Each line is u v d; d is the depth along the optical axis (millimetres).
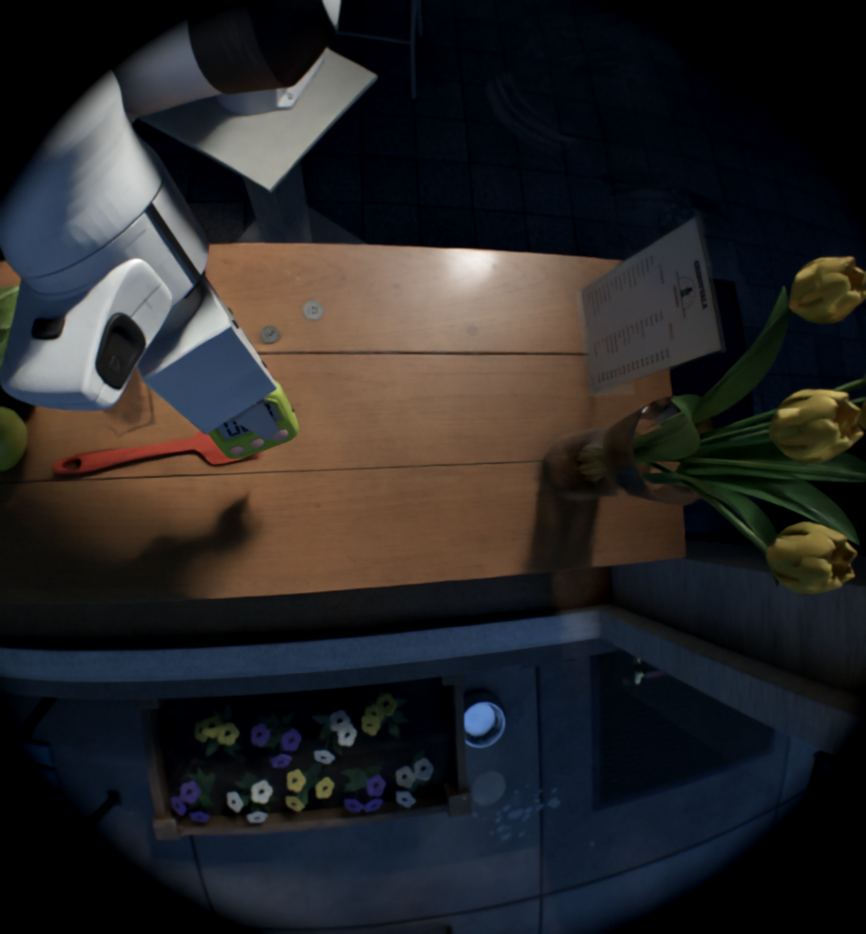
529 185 1636
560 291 578
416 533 517
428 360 538
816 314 217
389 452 520
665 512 576
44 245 155
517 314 564
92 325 174
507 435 547
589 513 557
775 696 475
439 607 867
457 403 540
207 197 1422
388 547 510
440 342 543
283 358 508
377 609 846
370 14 1600
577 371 571
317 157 1501
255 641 796
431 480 526
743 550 742
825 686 442
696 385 1678
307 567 493
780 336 281
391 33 1605
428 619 861
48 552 444
